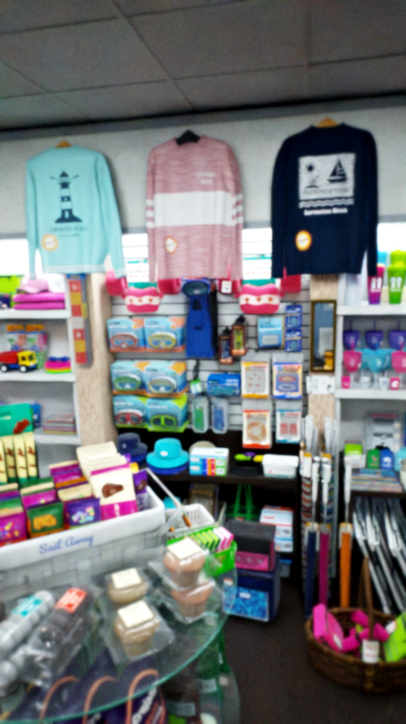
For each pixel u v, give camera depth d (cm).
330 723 217.5
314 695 231.6
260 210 274.6
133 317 334.5
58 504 109.7
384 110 252.2
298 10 165.3
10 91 234.0
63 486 118.0
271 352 320.7
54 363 328.1
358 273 263.1
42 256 293.7
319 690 234.2
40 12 161.8
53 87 230.1
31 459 122.8
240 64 209.5
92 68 209.2
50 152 283.6
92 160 279.0
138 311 313.2
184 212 274.7
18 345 351.0
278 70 216.6
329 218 260.9
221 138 270.7
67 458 369.4
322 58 207.1
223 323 323.0
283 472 300.8
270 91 246.0
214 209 272.8
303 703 227.6
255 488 341.8
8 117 274.1
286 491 337.7
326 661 237.1
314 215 262.0
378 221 256.2
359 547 339.1
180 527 143.3
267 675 243.5
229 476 306.6
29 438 122.3
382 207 261.9
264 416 314.0
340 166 254.4
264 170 269.8
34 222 291.7
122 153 283.1
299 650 258.4
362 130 250.0
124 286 315.6
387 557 281.4
